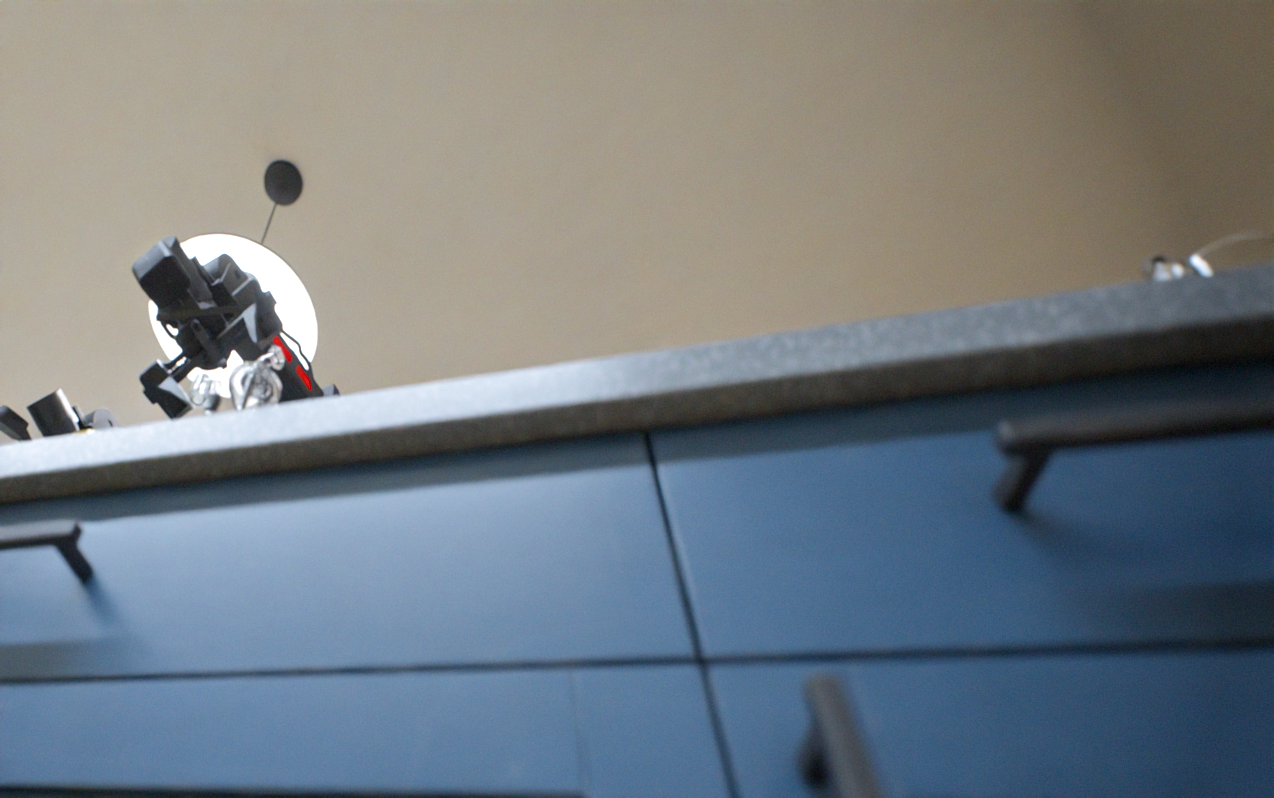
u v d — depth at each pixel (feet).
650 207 6.103
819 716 0.827
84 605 1.476
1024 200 5.685
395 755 1.082
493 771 1.027
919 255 6.086
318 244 6.738
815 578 1.084
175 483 1.671
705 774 0.947
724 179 5.870
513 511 1.329
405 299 7.020
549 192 6.127
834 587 1.067
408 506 1.410
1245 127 5.164
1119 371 1.178
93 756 1.229
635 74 5.436
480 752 1.050
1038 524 1.045
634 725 1.014
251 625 1.322
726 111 5.527
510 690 1.100
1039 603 0.973
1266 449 1.026
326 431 1.516
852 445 1.221
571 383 1.406
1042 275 6.067
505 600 1.208
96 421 3.874
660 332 6.905
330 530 1.425
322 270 6.920
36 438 9.078
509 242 6.480
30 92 6.118
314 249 6.779
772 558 1.125
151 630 1.381
